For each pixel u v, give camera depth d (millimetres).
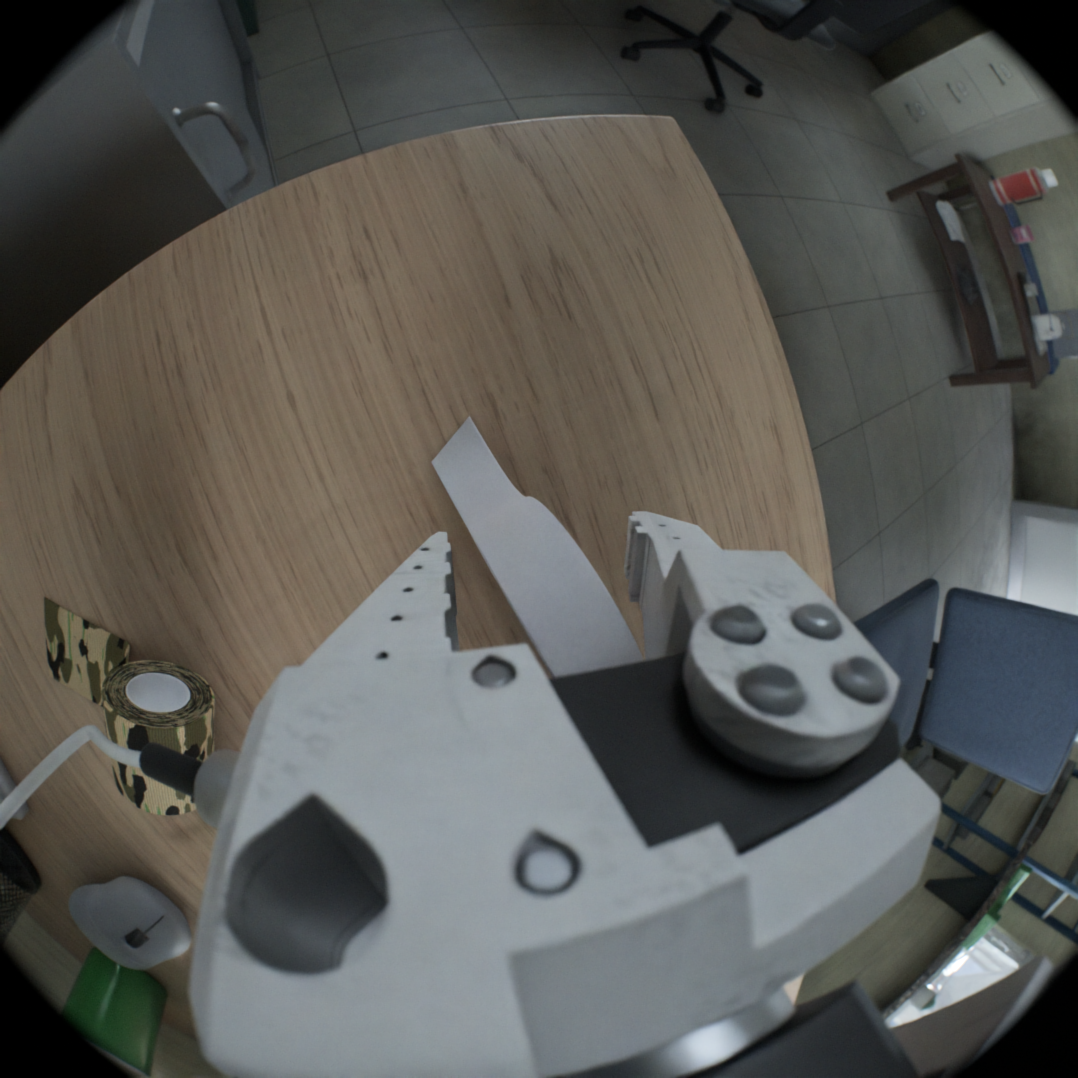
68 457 90
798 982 354
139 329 93
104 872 103
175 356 99
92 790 102
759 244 958
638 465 144
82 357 86
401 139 695
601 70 760
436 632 58
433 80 671
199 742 94
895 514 1248
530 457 135
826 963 886
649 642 82
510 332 127
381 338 117
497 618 139
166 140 133
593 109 784
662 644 66
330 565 124
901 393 1190
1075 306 854
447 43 645
